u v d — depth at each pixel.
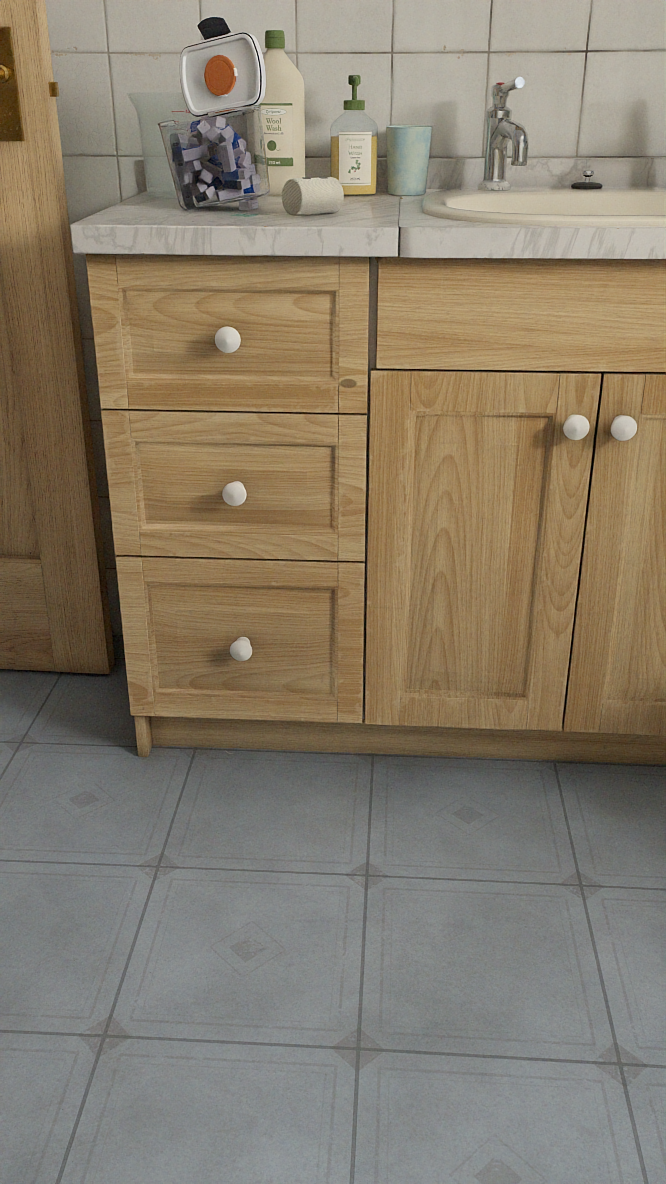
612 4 1.637
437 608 1.608
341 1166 1.119
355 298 1.416
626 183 1.725
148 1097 1.194
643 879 1.514
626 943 1.403
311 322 1.436
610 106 1.696
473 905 1.466
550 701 1.664
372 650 1.645
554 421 1.471
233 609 1.633
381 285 1.406
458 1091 1.200
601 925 1.432
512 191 1.647
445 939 1.409
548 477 1.507
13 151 1.625
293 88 1.623
